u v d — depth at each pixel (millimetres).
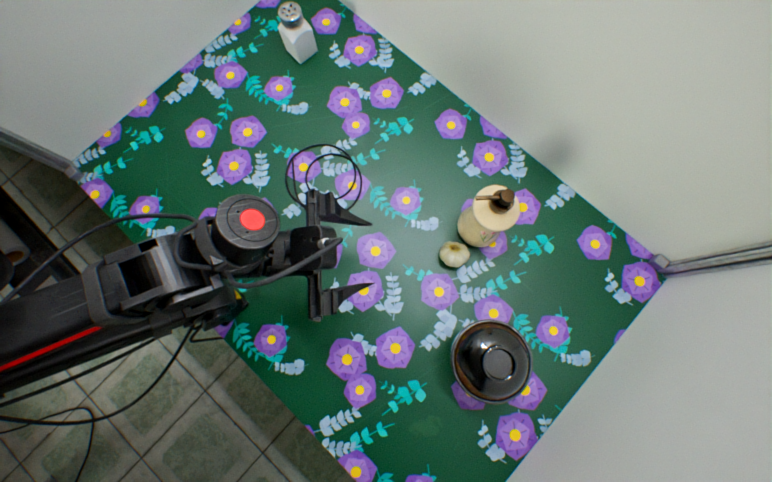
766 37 311
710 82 368
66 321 339
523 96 573
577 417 540
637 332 577
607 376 555
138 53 639
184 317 481
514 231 646
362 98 703
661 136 453
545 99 544
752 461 303
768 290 425
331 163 677
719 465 323
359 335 614
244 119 697
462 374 509
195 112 701
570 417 554
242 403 1326
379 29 720
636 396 472
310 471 1278
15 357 330
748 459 307
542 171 668
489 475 569
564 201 656
